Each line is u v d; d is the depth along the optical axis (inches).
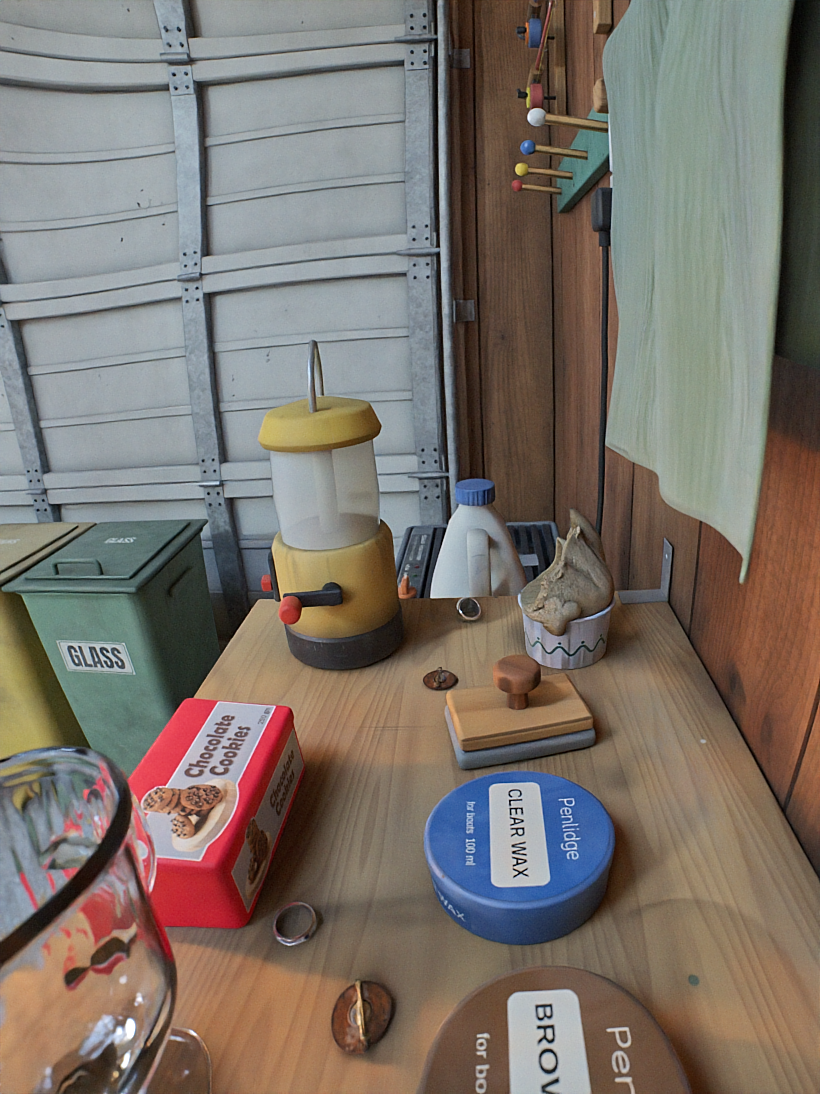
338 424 16.32
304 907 9.76
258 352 56.32
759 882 10.23
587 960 8.95
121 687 40.87
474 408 60.08
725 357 7.36
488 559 26.05
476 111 51.07
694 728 15.23
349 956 8.99
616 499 31.64
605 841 10.14
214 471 58.24
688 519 19.85
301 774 13.45
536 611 17.44
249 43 45.79
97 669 40.16
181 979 8.56
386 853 11.42
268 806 11.19
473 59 49.39
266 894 10.11
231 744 11.88
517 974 7.56
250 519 61.54
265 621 21.08
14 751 43.03
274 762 11.80
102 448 58.27
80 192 49.93
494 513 29.53
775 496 13.31
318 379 18.41
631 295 10.80
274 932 9.17
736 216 6.32
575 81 35.86
